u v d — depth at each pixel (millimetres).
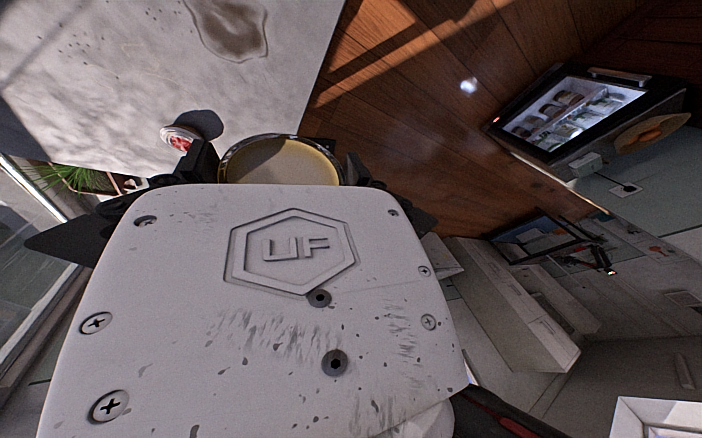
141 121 370
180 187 66
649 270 3404
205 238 56
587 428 1690
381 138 1253
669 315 3193
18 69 282
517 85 1127
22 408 829
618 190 1068
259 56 324
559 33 935
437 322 56
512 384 2169
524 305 2557
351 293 54
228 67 328
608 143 930
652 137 836
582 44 1002
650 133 833
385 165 1477
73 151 391
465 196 2166
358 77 922
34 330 942
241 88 357
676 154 943
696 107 806
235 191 70
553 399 2216
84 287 1162
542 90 1038
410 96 1053
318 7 289
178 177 87
